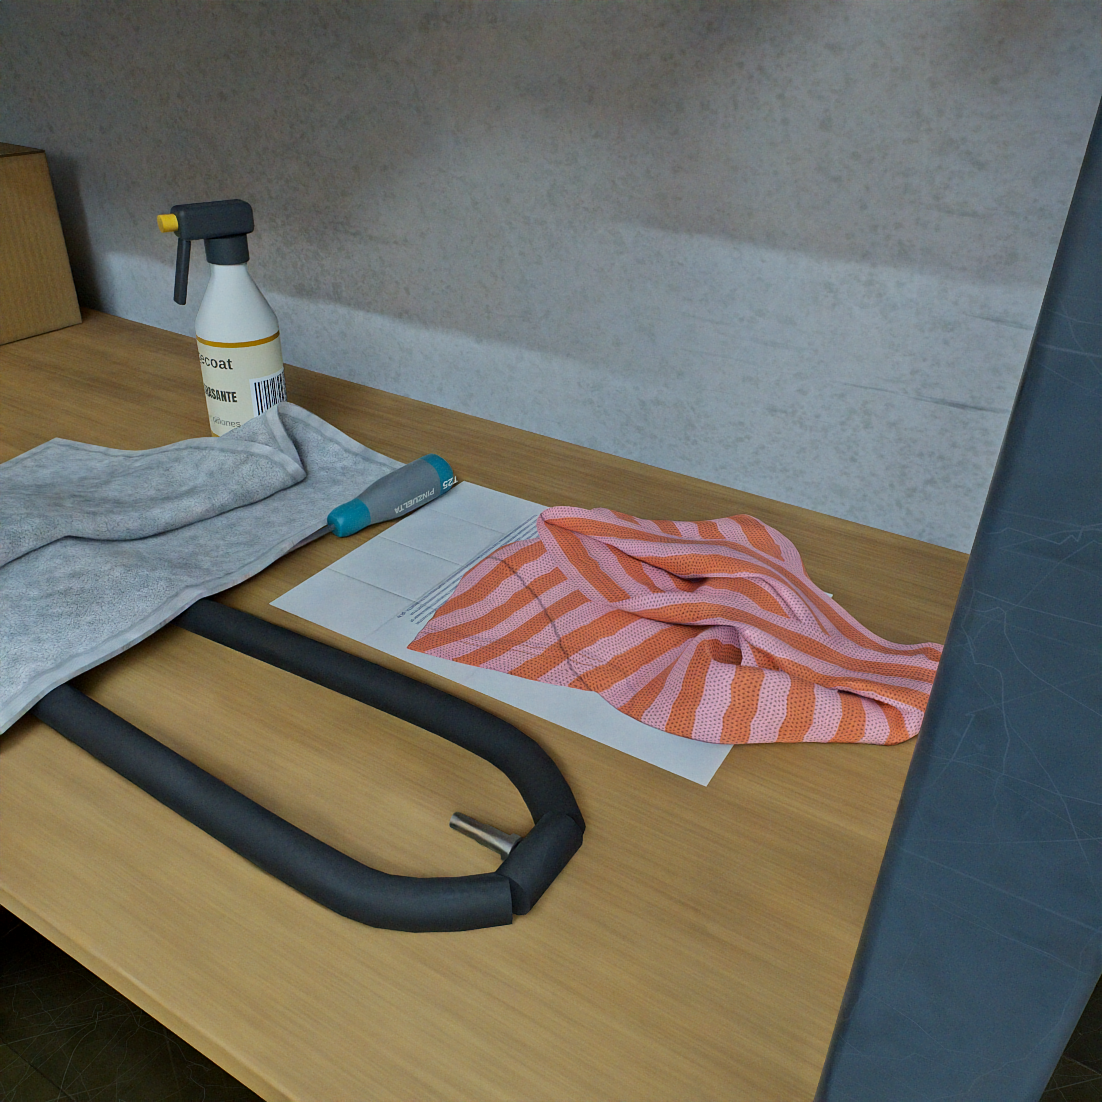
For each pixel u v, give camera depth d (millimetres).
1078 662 130
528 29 732
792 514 739
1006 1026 163
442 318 891
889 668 542
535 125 762
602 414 843
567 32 718
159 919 409
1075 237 110
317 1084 350
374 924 401
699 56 675
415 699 507
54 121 1059
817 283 698
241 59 888
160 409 876
